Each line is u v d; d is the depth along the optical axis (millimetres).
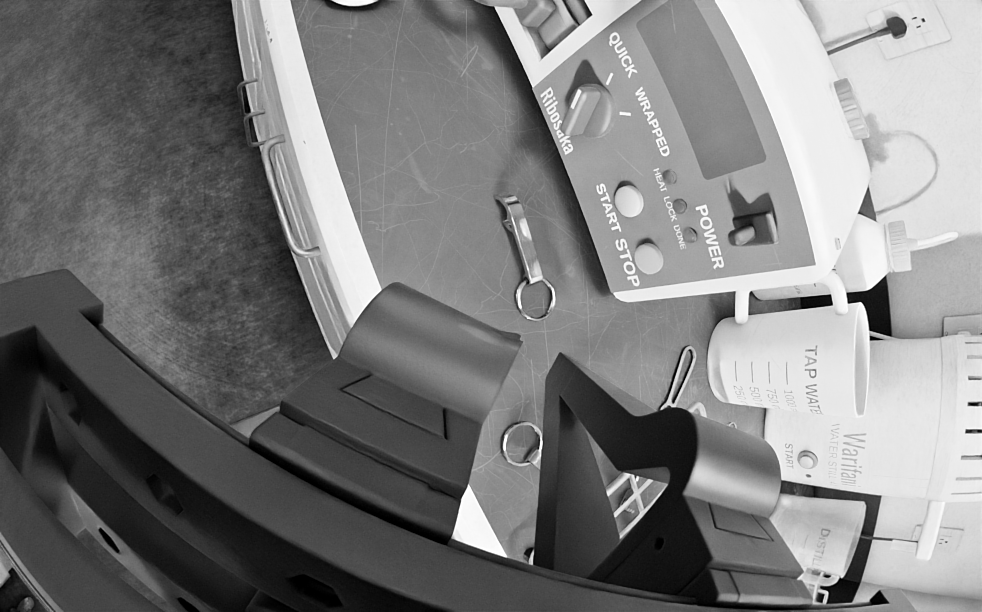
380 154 210
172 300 764
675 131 177
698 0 132
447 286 225
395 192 213
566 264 270
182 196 786
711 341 354
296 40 185
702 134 165
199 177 810
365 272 202
